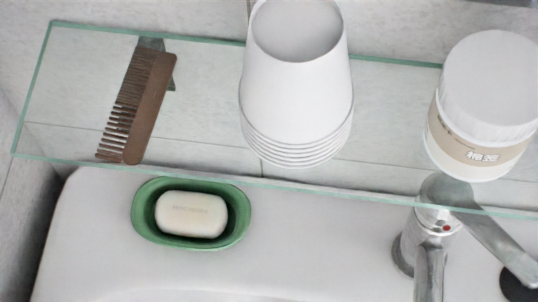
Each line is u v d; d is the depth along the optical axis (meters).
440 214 0.627
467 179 0.533
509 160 0.511
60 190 0.906
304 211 0.798
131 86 0.570
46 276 0.774
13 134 0.756
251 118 0.513
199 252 0.782
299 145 0.512
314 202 0.802
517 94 0.470
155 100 0.564
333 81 0.471
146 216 0.785
